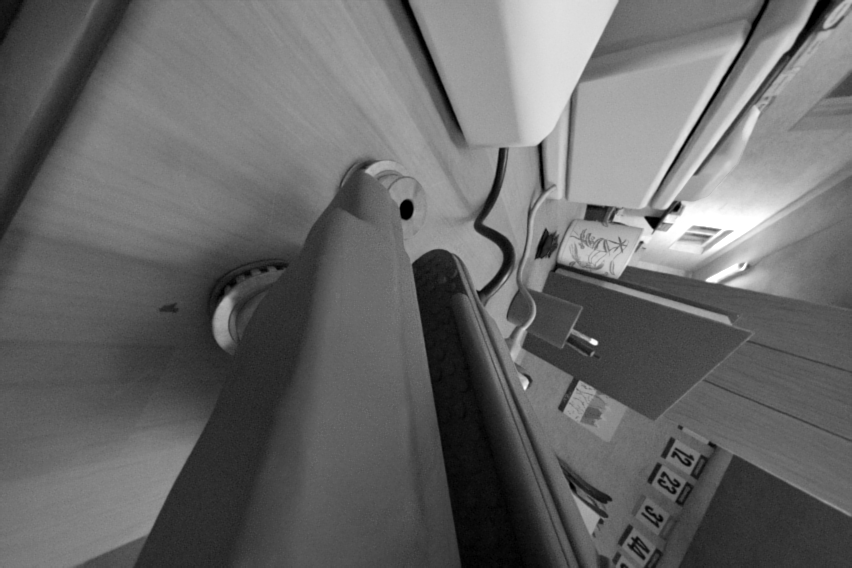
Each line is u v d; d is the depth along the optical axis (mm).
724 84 117
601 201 228
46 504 60
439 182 128
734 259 2783
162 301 62
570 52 80
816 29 1202
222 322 62
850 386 435
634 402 490
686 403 553
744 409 499
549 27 65
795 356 482
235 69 56
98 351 57
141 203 53
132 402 65
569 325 304
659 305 400
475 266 207
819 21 1148
